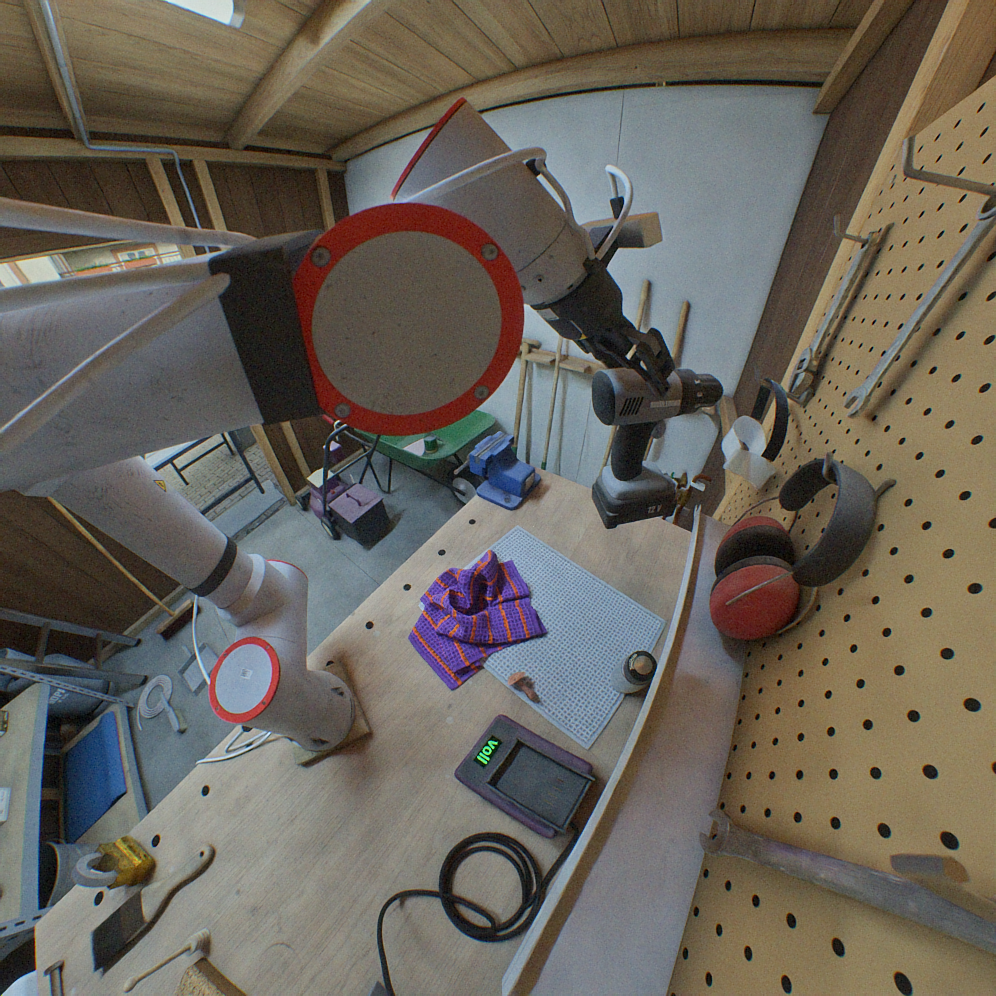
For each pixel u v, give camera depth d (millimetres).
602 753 380
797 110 346
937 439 89
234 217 951
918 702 63
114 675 849
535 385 1612
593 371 1348
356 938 184
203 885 191
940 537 78
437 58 512
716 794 148
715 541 350
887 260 134
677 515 1016
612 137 639
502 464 802
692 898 101
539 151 82
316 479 1883
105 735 688
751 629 199
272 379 73
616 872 121
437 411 106
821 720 107
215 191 817
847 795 70
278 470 1905
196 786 284
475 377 102
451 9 345
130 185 565
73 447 59
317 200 1229
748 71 329
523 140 777
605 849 134
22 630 675
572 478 1856
